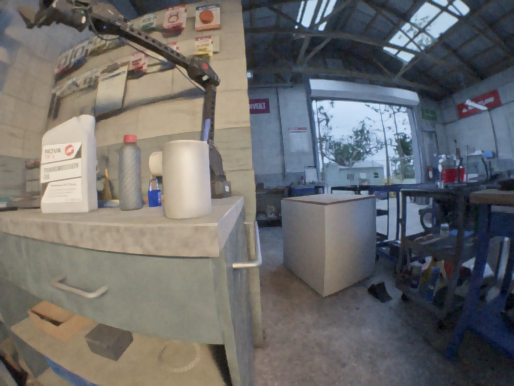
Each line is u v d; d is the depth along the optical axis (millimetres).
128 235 192
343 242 1247
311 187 3623
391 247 1382
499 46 1124
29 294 384
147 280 205
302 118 4145
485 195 350
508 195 257
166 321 203
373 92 3763
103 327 390
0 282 274
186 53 794
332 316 954
